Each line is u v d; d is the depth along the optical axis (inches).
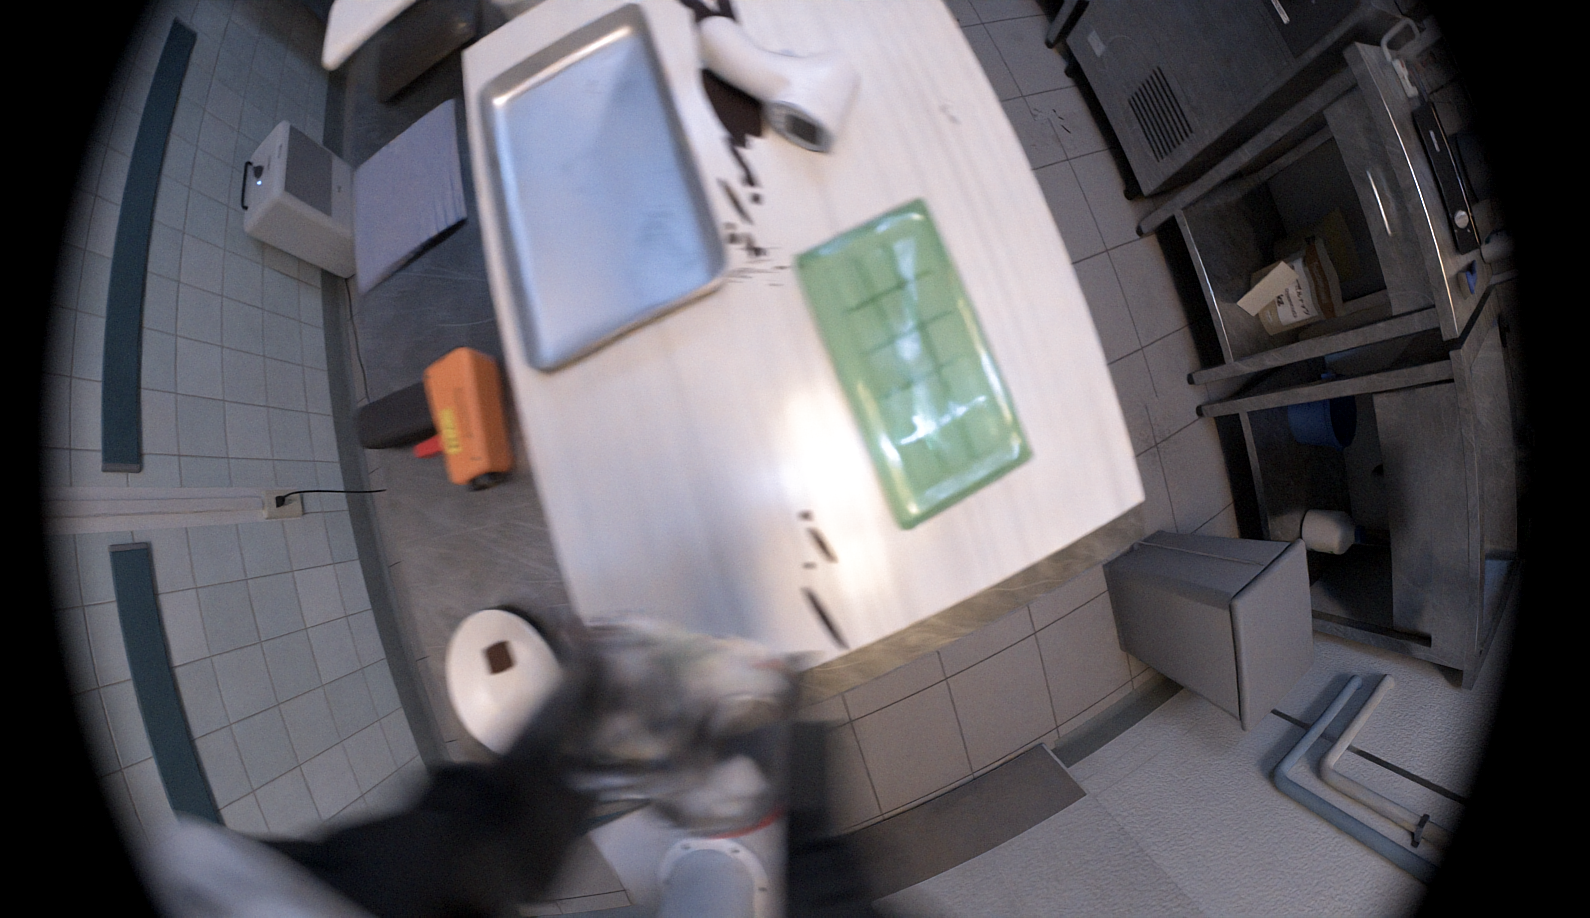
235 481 28.73
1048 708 44.95
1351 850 13.56
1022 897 28.40
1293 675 25.28
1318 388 28.06
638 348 12.28
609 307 12.27
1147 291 46.50
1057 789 37.16
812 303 12.22
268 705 26.01
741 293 12.27
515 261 12.15
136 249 17.29
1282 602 25.63
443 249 13.82
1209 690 30.17
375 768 35.59
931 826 40.75
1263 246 38.51
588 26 12.02
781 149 12.42
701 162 12.46
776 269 12.26
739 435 12.12
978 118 12.34
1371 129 15.64
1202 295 46.30
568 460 12.21
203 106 24.02
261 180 30.68
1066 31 48.12
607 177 12.44
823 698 12.95
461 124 14.04
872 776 45.16
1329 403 31.18
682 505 12.08
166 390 21.51
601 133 12.51
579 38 12.22
